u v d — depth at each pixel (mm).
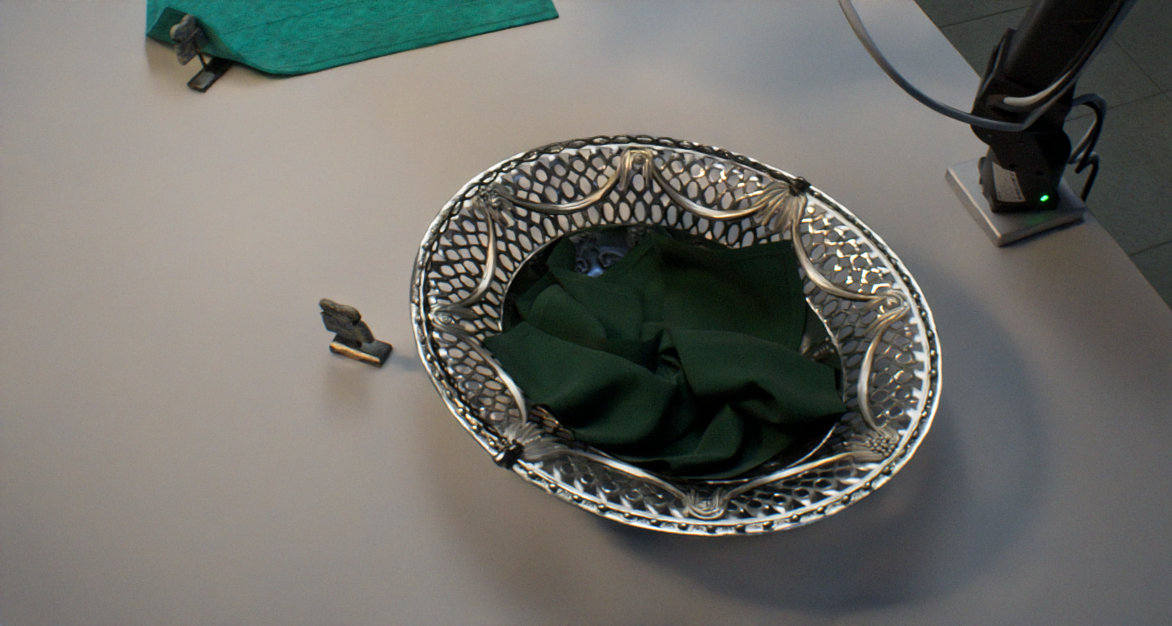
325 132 1004
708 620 667
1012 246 867
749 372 726
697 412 745
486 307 857
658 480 661
